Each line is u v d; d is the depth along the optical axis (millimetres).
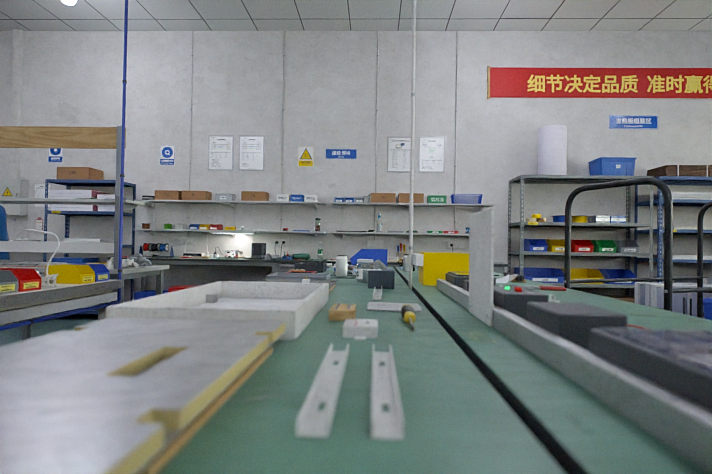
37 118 5799
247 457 371
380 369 632
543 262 5548
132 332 691
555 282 5105
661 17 5226
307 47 5692
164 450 355
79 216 5759
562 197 5553
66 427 336
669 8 5029
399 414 440
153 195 5730
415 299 1491
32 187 5787
